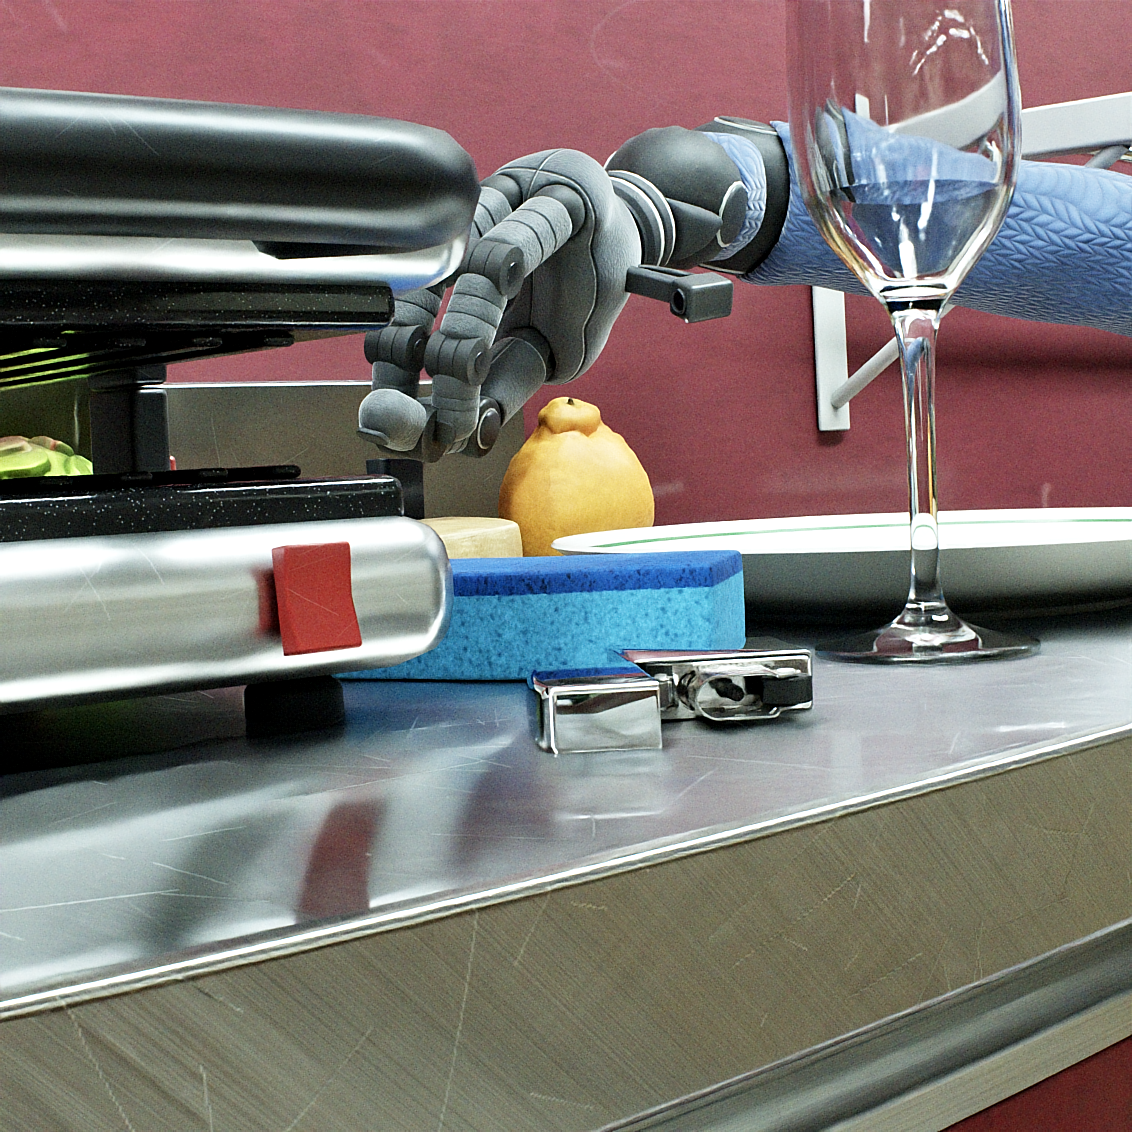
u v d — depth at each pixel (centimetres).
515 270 80.4
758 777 31.0
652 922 25.9
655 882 25.9
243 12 96.5
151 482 37.9
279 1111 21.7
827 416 128.0
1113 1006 38.6
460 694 44.1
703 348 120.5
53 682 34.8
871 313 132.3
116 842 27.6
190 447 92.0
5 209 26.7
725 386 121.9
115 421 53.1
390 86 103.2
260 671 38.1
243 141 28.9
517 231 81.1
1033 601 54.7
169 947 21.2
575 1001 24.9
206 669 37.0
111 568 35.5
